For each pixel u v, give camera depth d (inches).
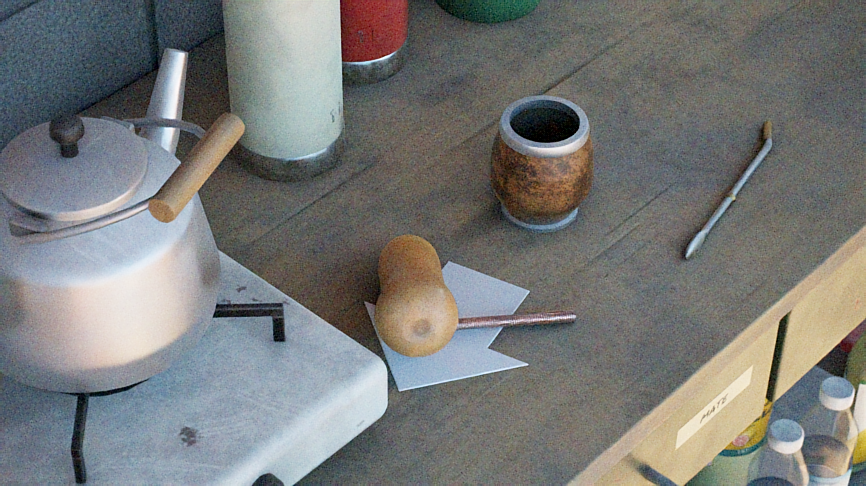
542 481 50.14
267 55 56.32
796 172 60.05
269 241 57.32
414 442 51.15
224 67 64.04
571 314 54.52
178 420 47.95
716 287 55.94
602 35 65.66
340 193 59.06
